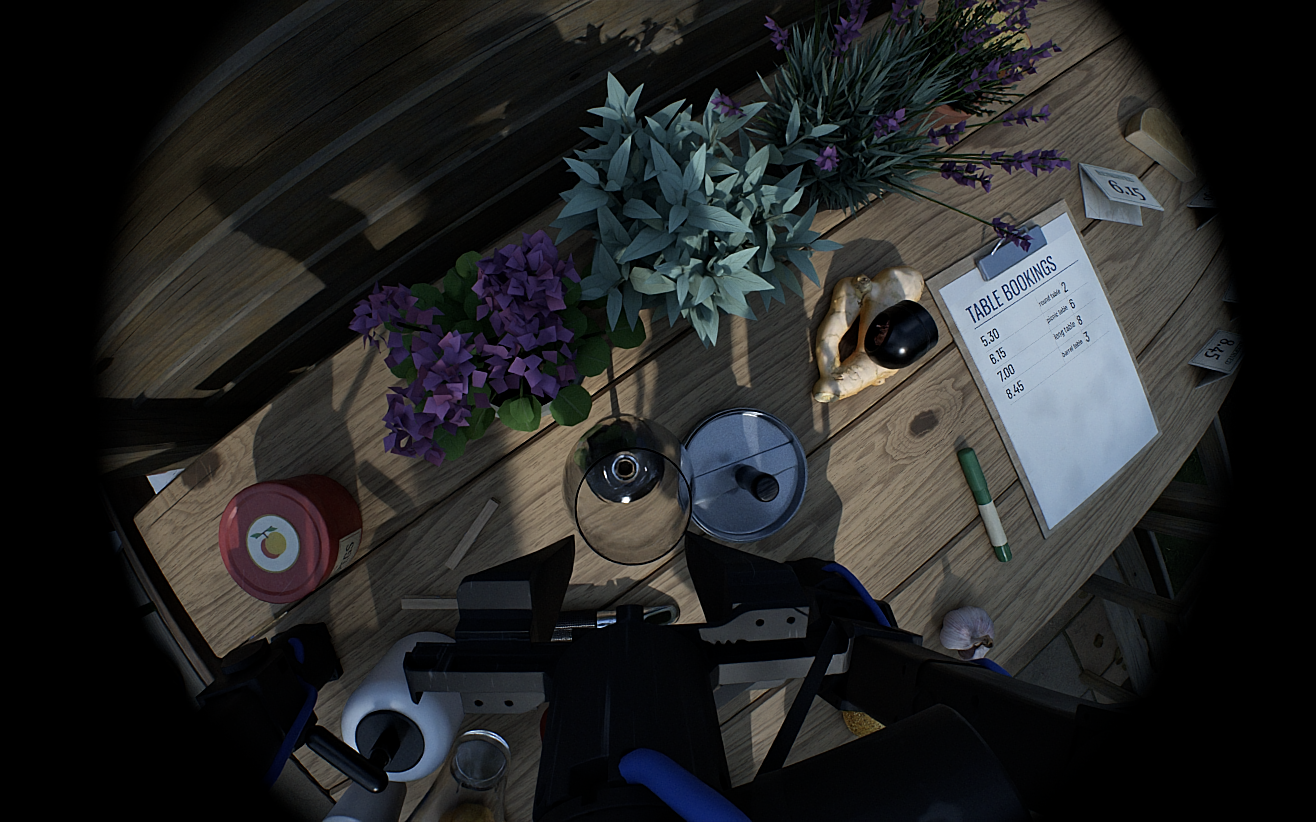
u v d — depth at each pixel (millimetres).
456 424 282
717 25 580
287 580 368
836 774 94
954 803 77
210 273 397
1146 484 540
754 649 190
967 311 508
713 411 478
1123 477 535
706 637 184
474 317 335
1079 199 539
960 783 80
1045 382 518
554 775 122
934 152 337
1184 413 552
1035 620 514
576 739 128
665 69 607
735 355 482
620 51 513
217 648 412
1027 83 537
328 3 266
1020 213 527
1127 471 536
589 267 357
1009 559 495
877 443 496
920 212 511
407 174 476
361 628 432
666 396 473
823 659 174
